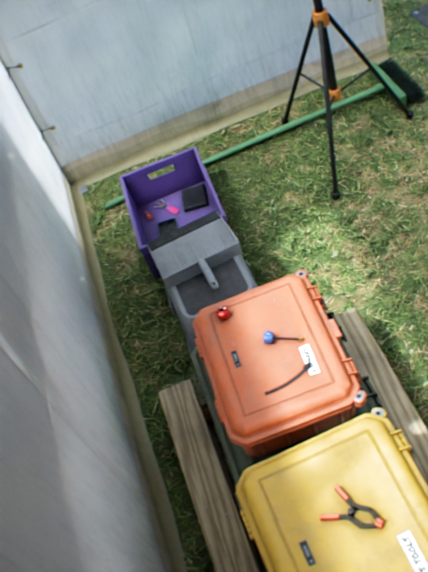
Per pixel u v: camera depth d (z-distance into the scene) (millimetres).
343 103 2686
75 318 1888
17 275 1483
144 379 2159
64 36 2383
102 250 2547
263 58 2692
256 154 2681
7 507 921
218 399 1504
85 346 1865
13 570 846
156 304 2337
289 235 2377
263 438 1424
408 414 1708
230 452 1592
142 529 1609
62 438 1311
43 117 2578
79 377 1654
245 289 1989
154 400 2101
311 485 1283
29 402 1211
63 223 2321
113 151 2782
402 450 1305
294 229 2389
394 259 2200
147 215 2597
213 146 2762
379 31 2757
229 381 1496
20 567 872
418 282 2122
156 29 2472
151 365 2185
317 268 2258
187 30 2512
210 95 2739
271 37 2636
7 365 1181
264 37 2627
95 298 2328
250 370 1500
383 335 2019
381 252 2231
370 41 2778
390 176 2430
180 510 1857
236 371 1507
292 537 1229
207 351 1575
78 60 2464
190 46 2562
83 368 1733
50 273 1811
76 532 1149
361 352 1854
